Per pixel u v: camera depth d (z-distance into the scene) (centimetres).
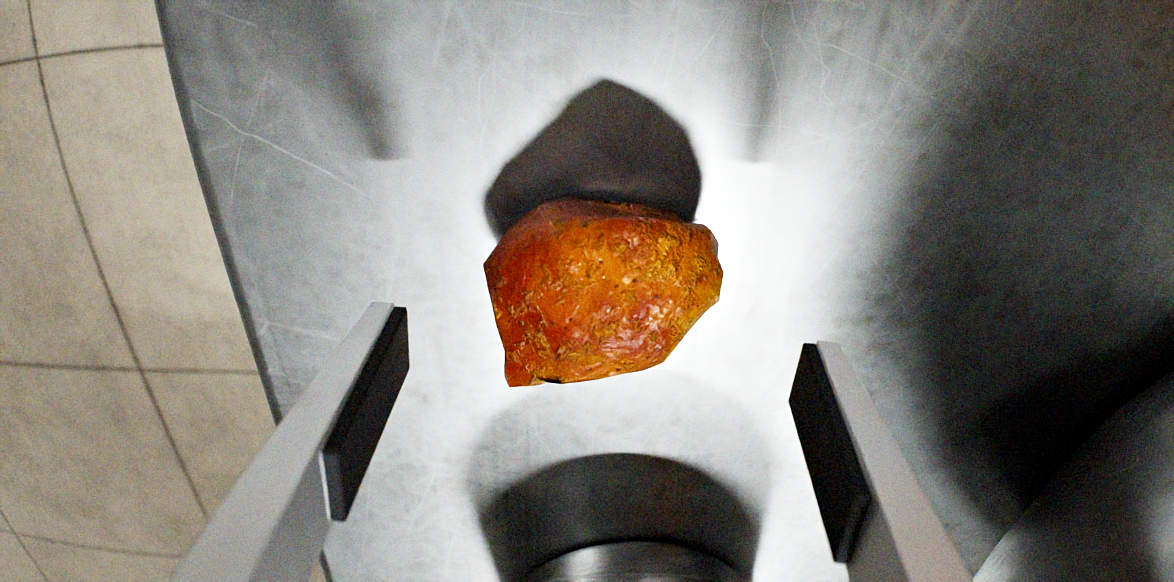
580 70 12.3
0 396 140.8
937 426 18.0
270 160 13.2
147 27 98.2
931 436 18.2
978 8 11.9
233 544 7.6
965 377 17.0
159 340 132.5
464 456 18.2
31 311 127.5
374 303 11.7
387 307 11.6
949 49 12.3
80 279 123.7
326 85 12.4
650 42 12.1
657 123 12.9
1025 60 12.4
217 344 133.5
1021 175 13.8
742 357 16.4
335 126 12.8
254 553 7.5
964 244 14.7
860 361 16.6
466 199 13.8
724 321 15.8
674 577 19.5
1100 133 13.3
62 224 116.7
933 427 18.0
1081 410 17.9
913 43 12.2
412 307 15.3
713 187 13.8
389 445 17.9
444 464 18.4
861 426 10.1
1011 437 18.4
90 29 97.4
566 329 12.7
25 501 162.6
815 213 14.2
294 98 12.5
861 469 9.5
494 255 13.3
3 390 139.8
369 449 10.3
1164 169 13.7
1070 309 15.9
